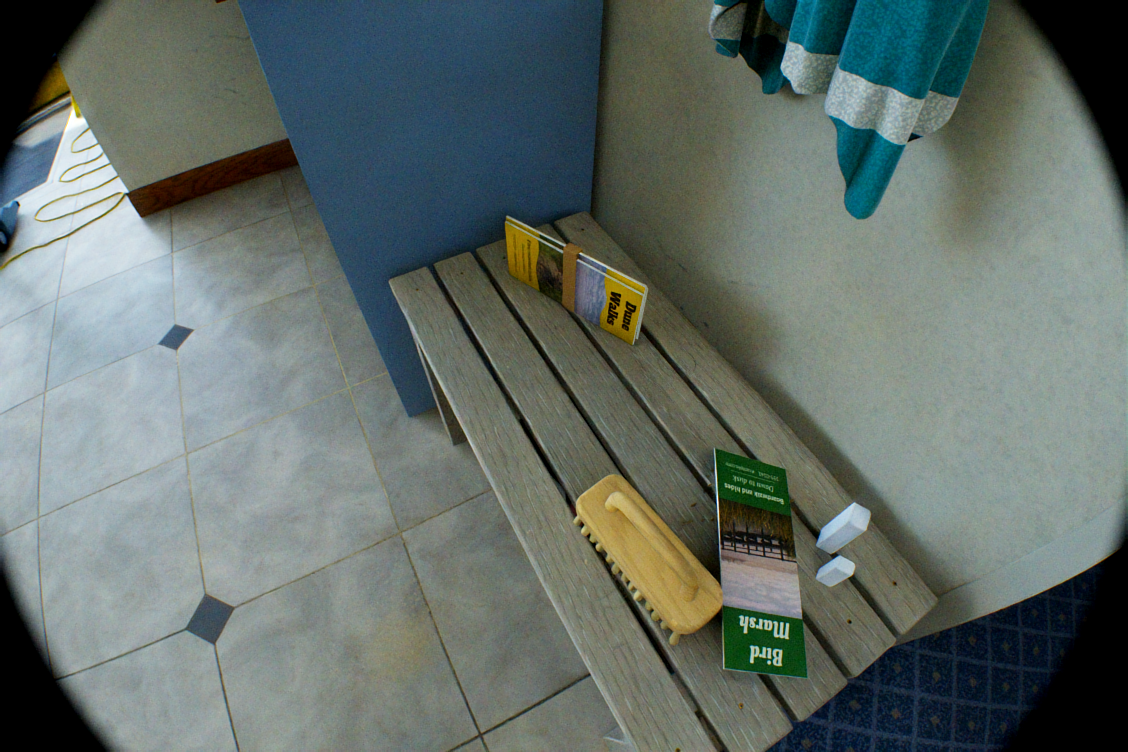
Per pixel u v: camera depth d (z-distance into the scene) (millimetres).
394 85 638
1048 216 332
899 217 451
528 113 762
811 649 488
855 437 609
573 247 673
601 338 727
